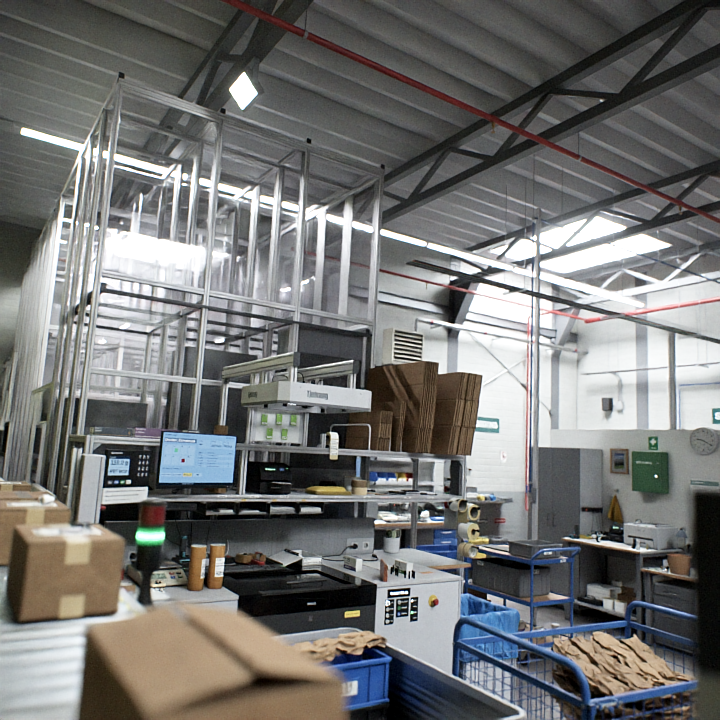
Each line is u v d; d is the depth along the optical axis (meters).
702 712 0.650
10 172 7.894
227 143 6.829
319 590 3.463
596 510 7.590
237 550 4.195
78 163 5.758
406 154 6.945
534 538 6.163
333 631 2.651
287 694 0.630
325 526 4.572
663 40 4.821
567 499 7.681
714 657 0.641
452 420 4.590
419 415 4.521
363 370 8.915
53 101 6.178
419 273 9.643
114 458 3.162
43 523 2.028
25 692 1.014
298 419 4.201
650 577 6.357
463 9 4.590
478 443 9.983
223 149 5.267
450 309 9.911
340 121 6.450
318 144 6.743
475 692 2.066
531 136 4.744
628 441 7.574
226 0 3.455
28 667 1.138
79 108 6.301
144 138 6.927
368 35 5.138
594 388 11.115
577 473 7.606
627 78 5.497
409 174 7.123
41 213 9.431
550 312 10.300
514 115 5.784
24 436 6.942
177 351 4.922
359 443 4.612
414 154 6.989
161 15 4.894
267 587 3.484
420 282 9.637
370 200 7.697
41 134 5.464
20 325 9.162
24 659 1.195
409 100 5.827
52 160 7.561
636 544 6.840
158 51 5.458
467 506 4.640
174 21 4.951
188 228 5.074
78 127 6.834
